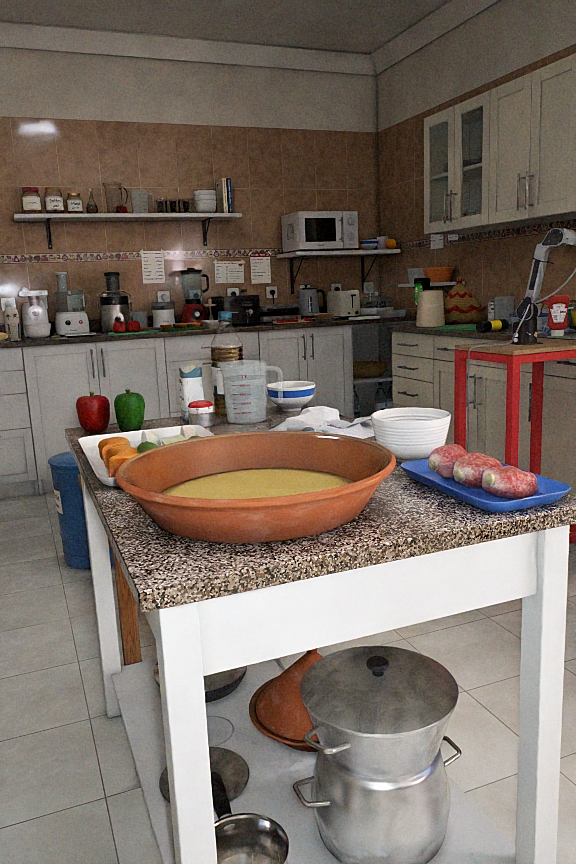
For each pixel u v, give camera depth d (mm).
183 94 4537
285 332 4456
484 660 2110
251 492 1062
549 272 3642
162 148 4547
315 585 925
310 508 893
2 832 1513
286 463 1226
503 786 1585
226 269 4841
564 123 3026
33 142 4261
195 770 890
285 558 872
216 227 4766
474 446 3488
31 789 1642
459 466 1111
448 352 3603
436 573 996
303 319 4596
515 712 1852
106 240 4516
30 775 1690
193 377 1797
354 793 1186
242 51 4580
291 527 908
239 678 1758
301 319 4586
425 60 4435
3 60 4127
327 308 4986
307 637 934
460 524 966
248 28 4291
